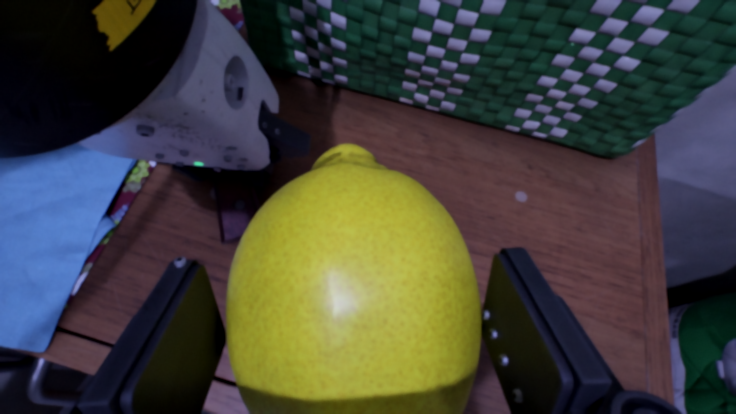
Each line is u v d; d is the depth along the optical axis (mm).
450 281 92
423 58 269
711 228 733
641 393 63
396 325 83
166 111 131
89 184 276
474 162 319
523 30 232
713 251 801
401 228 90
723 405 659
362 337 82
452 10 227
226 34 141
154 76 101
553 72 260
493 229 294
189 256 269
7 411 890
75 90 86
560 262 286
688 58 224
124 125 141
